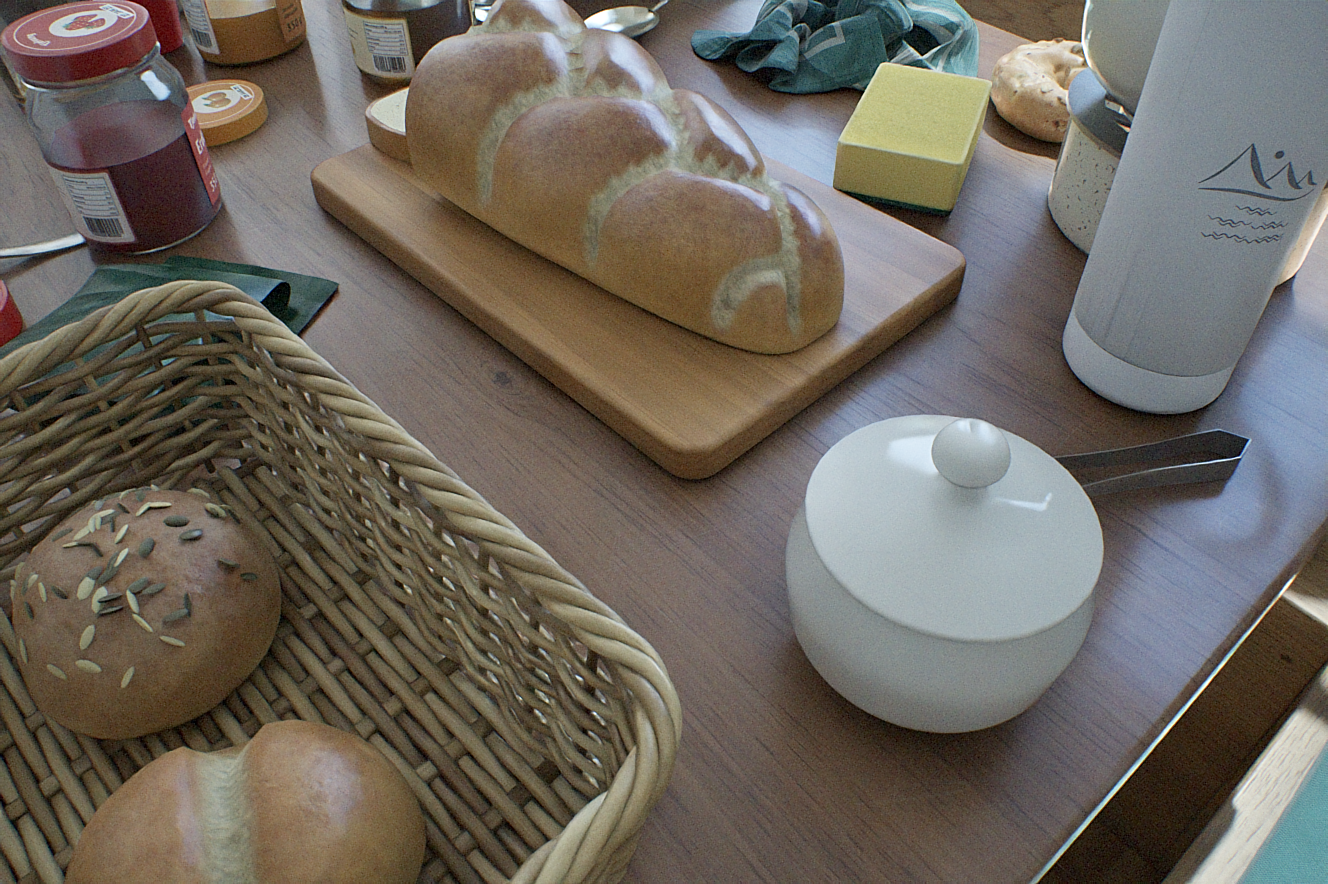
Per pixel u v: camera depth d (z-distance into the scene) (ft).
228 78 2.112
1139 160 1.162
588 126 1.355
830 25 1.981
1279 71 0.987
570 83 1.439
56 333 1.084
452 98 1.453
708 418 1.271
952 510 0.903
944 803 0.972
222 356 1.204
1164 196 1.141
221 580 0.987
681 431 1.255
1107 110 1.550
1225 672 2.710
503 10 1.506
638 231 1.325
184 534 0.990
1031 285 1.561
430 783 0.977
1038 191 1.756
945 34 2.054
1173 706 1.044
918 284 1.467
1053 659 0.897
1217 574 1.163
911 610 0.865
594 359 1.355
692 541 1.206
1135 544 1.196
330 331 1.496
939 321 1.500
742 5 2.343
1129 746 1.011
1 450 1.085
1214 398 1.330
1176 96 1.078
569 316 1.422
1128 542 1.199
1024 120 1.859
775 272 1.310
